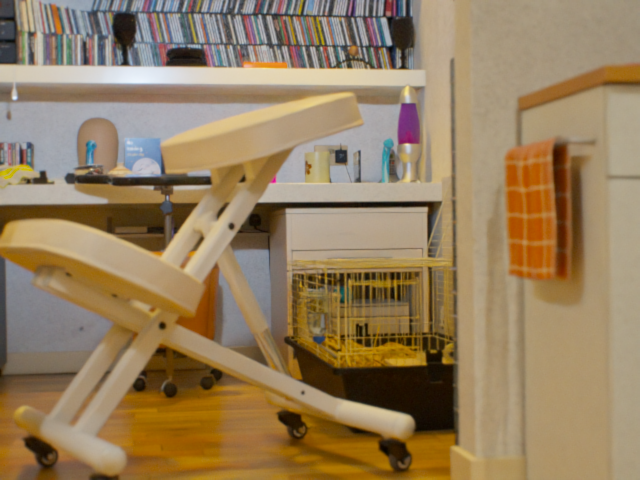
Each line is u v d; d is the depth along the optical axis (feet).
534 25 7.549
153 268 7.236
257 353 15.467
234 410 11.605
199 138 8.360
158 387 13.501
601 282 6.237
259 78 14.408
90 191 13.174
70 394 8.321
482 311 7.493
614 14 7.644
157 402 12.253
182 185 12.401
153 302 7.701
